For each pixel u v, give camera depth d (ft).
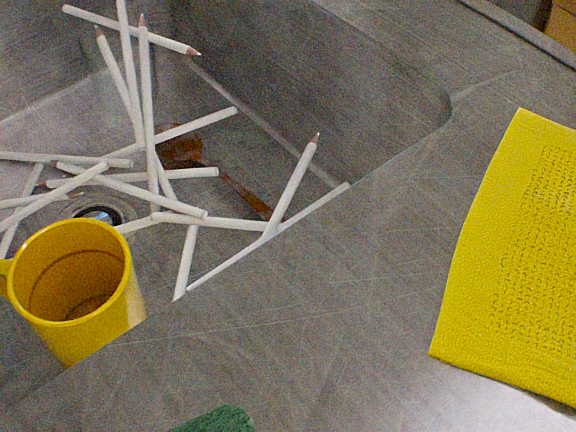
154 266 1.549
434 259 0.936
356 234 0.966
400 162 1.069
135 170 1.766
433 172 1.055
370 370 0.816
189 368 0.815
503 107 1.174
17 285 1.172
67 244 1.289
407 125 1.363
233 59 1.855
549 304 0.874
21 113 1.931
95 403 0.777
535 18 6.196
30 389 1.318
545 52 1.307
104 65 2.059
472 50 1.298
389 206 1.004
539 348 0.816
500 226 0.969
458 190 1.028
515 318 0.856
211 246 1.592
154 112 1.932
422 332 0.854
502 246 0.944
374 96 1.406
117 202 1.681
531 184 1.025
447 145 1.099
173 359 0.823
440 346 0.831
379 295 0.894
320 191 1.718
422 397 0.789
